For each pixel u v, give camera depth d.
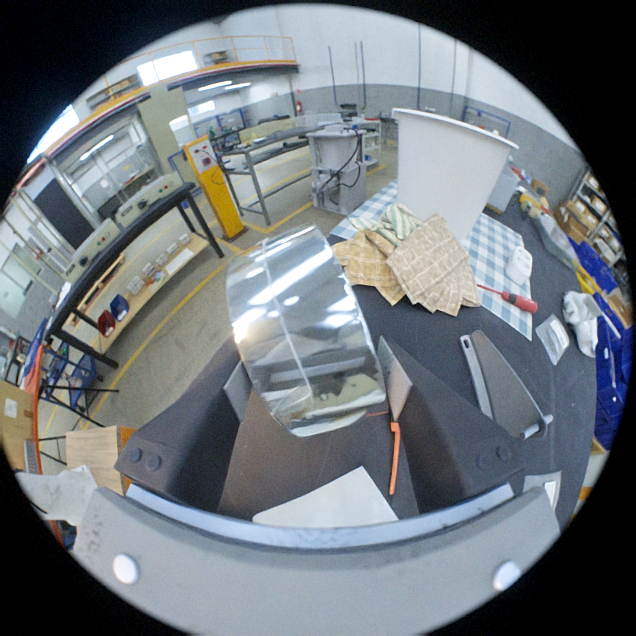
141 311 1.650
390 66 1.956
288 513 0.185
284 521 0.180
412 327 0.284
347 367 0.072
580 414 0.127
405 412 0.062
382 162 2.741
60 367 0.916
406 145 0.257
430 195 0.299
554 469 0.111
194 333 1.397
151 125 1.385
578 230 1.204
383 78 2.405
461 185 0.240
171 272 1.523
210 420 0.051
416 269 0.275
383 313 0.303
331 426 0.091
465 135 0.156
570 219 1.259
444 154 0.209
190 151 1.035
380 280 0.316
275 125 1.365
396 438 0.208
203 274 1.715
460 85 1.413
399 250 0.278
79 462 0.250
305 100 4.221
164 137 1.708
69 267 0.731
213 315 1.450
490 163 0.176
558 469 0.106
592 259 0.594
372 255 0.310
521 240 0.354
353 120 1.867
